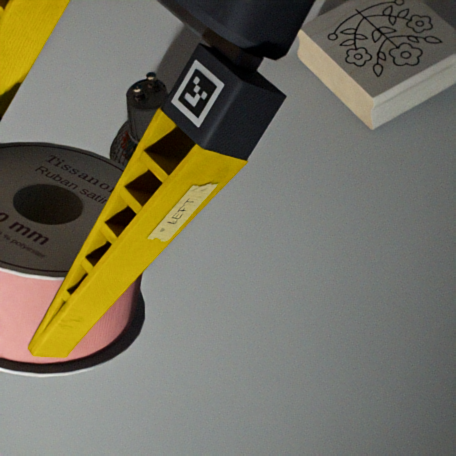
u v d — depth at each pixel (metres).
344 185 0.643
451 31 0.666
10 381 0.582
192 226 0.634
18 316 0.354
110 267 0.326
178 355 0.584
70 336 0.345
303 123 0.674
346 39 0.668
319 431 0.552
